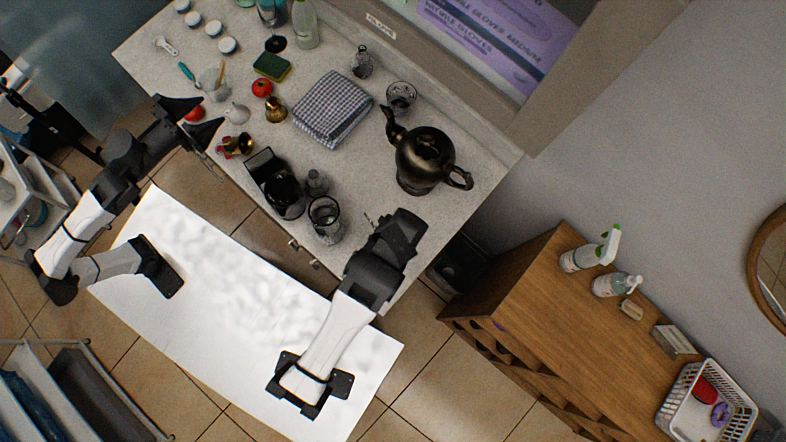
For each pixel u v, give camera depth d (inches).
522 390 75.63
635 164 32.51
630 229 39.67
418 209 44.78
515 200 53.04
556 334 43.31
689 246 34.36
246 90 46.06
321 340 24.08
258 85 44.39
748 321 34.25
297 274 76.71
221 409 69.53
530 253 50.34
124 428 62.58
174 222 43.82
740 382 42.82
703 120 24.05
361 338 43.13
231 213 78.00
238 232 77.35
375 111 46.89
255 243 77.21
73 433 47.25
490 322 53.76
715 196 27.84
